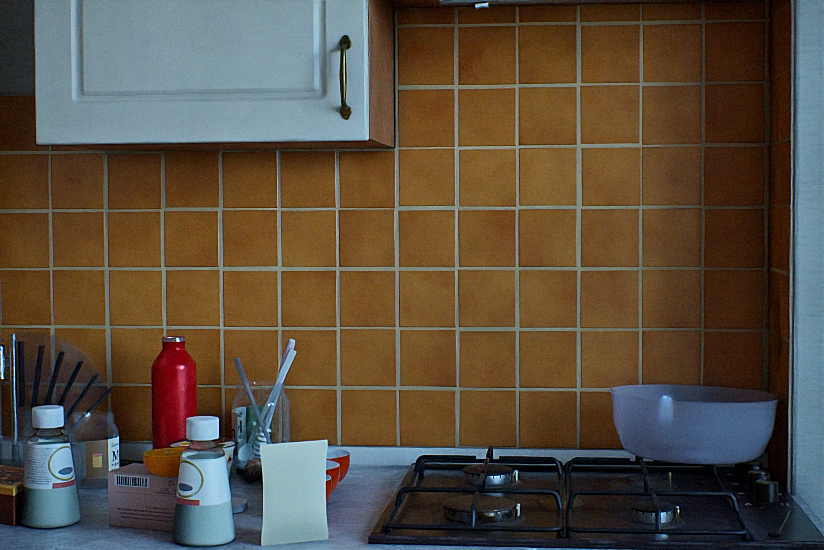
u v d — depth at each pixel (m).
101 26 1.935
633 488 1.982
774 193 2.087
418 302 2.206
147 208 2.251
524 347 2.190
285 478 1.688
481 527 1.692
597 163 2.162
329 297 2.223
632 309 2.167
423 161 2.194
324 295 2.224
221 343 2.248
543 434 2.193
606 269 2.170
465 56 2.178
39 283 2.278
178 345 2.134
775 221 2.075
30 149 2.269
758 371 2.149
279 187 2.224
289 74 1.907
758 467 1.978
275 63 1.909
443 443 2.213
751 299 2.145
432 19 2.182
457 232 2.194
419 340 2.209
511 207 2.182
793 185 1.946
